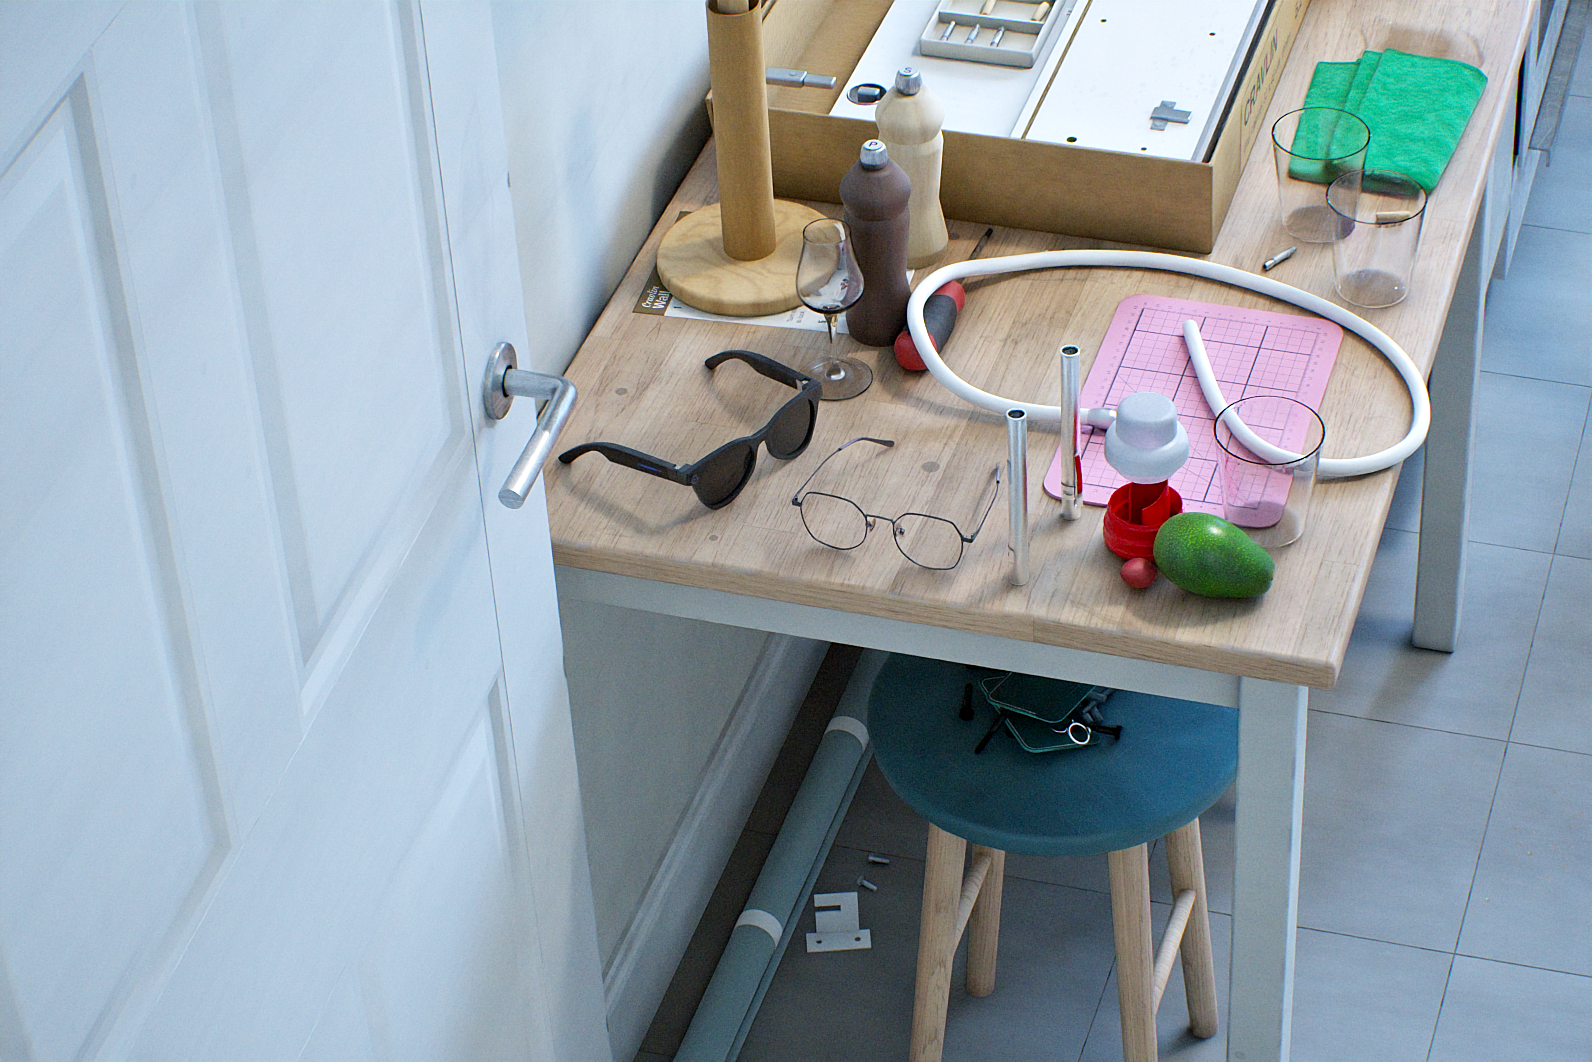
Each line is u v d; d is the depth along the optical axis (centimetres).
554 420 240.3
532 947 270.1
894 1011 338.1
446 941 250.6
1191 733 297.9
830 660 377.4
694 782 345.3
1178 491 273.2
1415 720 365.8
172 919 205.5
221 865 210.2
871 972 342.1
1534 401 406.1
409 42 222.9
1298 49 322.2
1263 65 308.5
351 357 219.7
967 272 293.1
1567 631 375.2
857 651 378.3
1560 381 408.8
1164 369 285.2
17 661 180.9
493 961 261.2
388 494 228.9
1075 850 290.1
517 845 263.7
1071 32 312.8
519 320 248.4
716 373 288.1
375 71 217.3
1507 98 315.9
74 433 184.0
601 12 289.3
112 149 183.6
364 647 227.8
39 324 178.5
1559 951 339.5
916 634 273.1
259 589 210.2
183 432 196.9
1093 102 303.8
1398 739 363.7
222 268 199.1
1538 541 386.9
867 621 273.8
